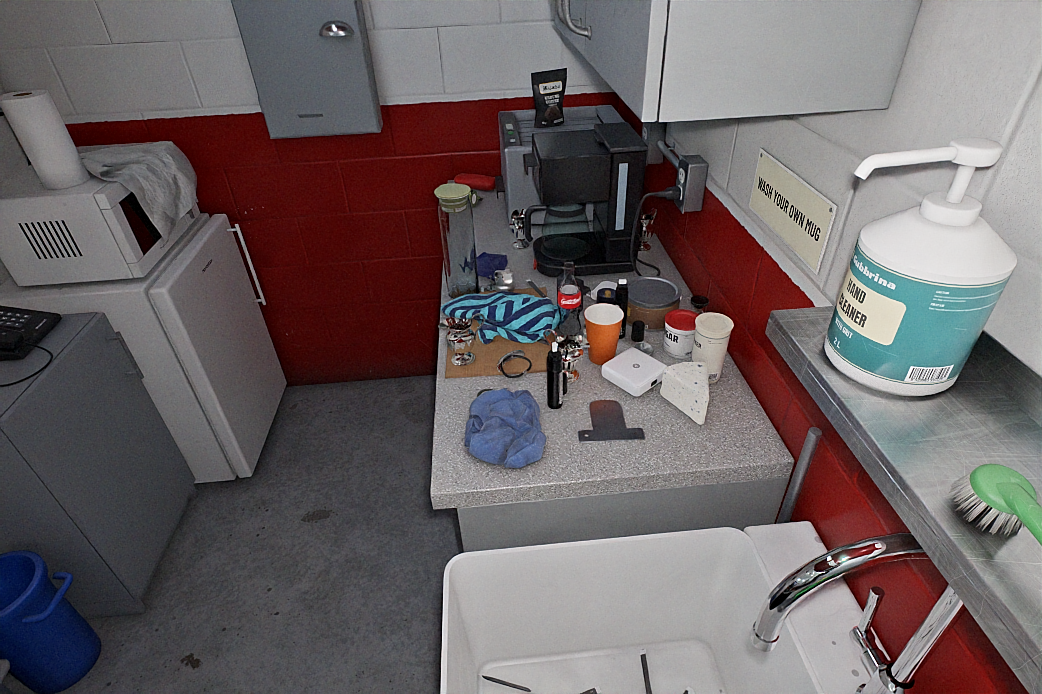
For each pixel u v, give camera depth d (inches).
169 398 75.23
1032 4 20.26
